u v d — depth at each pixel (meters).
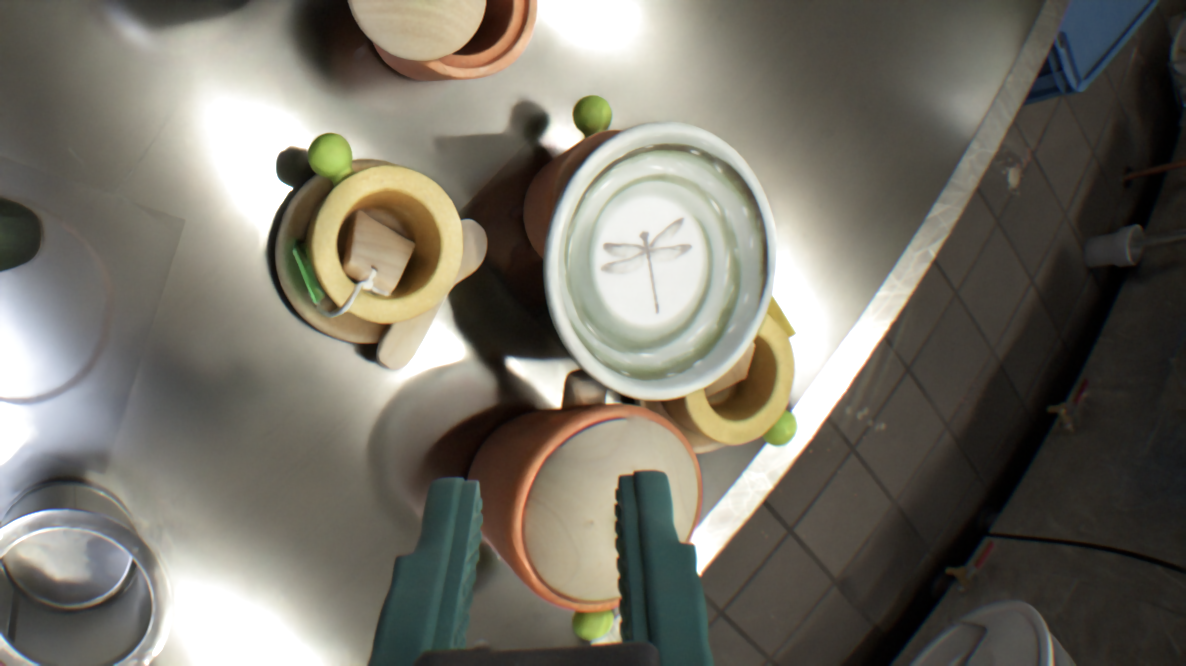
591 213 0.368
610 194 0.372
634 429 0.331
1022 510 1.265
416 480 0.383
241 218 0.392
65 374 0.366
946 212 0.526
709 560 0.455
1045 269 1.555
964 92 0.477
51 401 0.363
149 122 0.393
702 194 0.380
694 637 0.155
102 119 0.389
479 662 0.117
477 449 0.390
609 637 0.437
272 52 0.408
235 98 0.401
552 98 0.428
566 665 0.114
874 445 1.409
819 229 0.442
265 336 0.384
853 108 0.459
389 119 0.412
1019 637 0.912
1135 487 1.057
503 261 0.409
